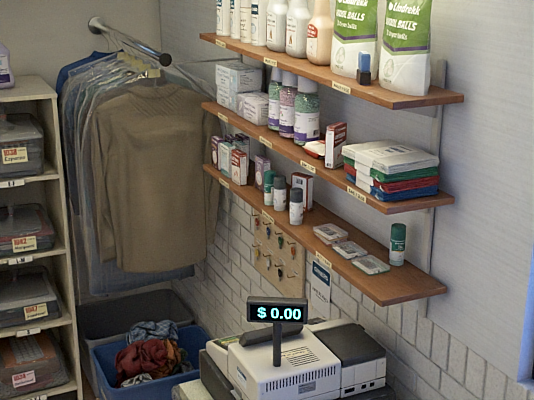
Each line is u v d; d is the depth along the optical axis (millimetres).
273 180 2404
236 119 2524
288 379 1928
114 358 3621
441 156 1868
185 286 3998
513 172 1651
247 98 2496
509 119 1640
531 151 1595
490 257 1757
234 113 2603
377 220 2174
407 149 1862
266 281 2977
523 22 1567
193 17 3305
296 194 2240
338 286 2454
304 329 2133
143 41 3739
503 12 1614
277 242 2788
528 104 1584
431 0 1650
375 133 2121
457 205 1838
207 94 2882
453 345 1935
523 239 1652
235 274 3281
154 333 3520
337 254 2072
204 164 2840
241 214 3122
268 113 2445
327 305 2522
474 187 1773
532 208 1615
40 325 3486
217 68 2684
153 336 3521
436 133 1850
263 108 2433
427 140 1910
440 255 1927
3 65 3226
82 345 3823
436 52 1831
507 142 1655
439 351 1991
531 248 1634
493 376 1812
